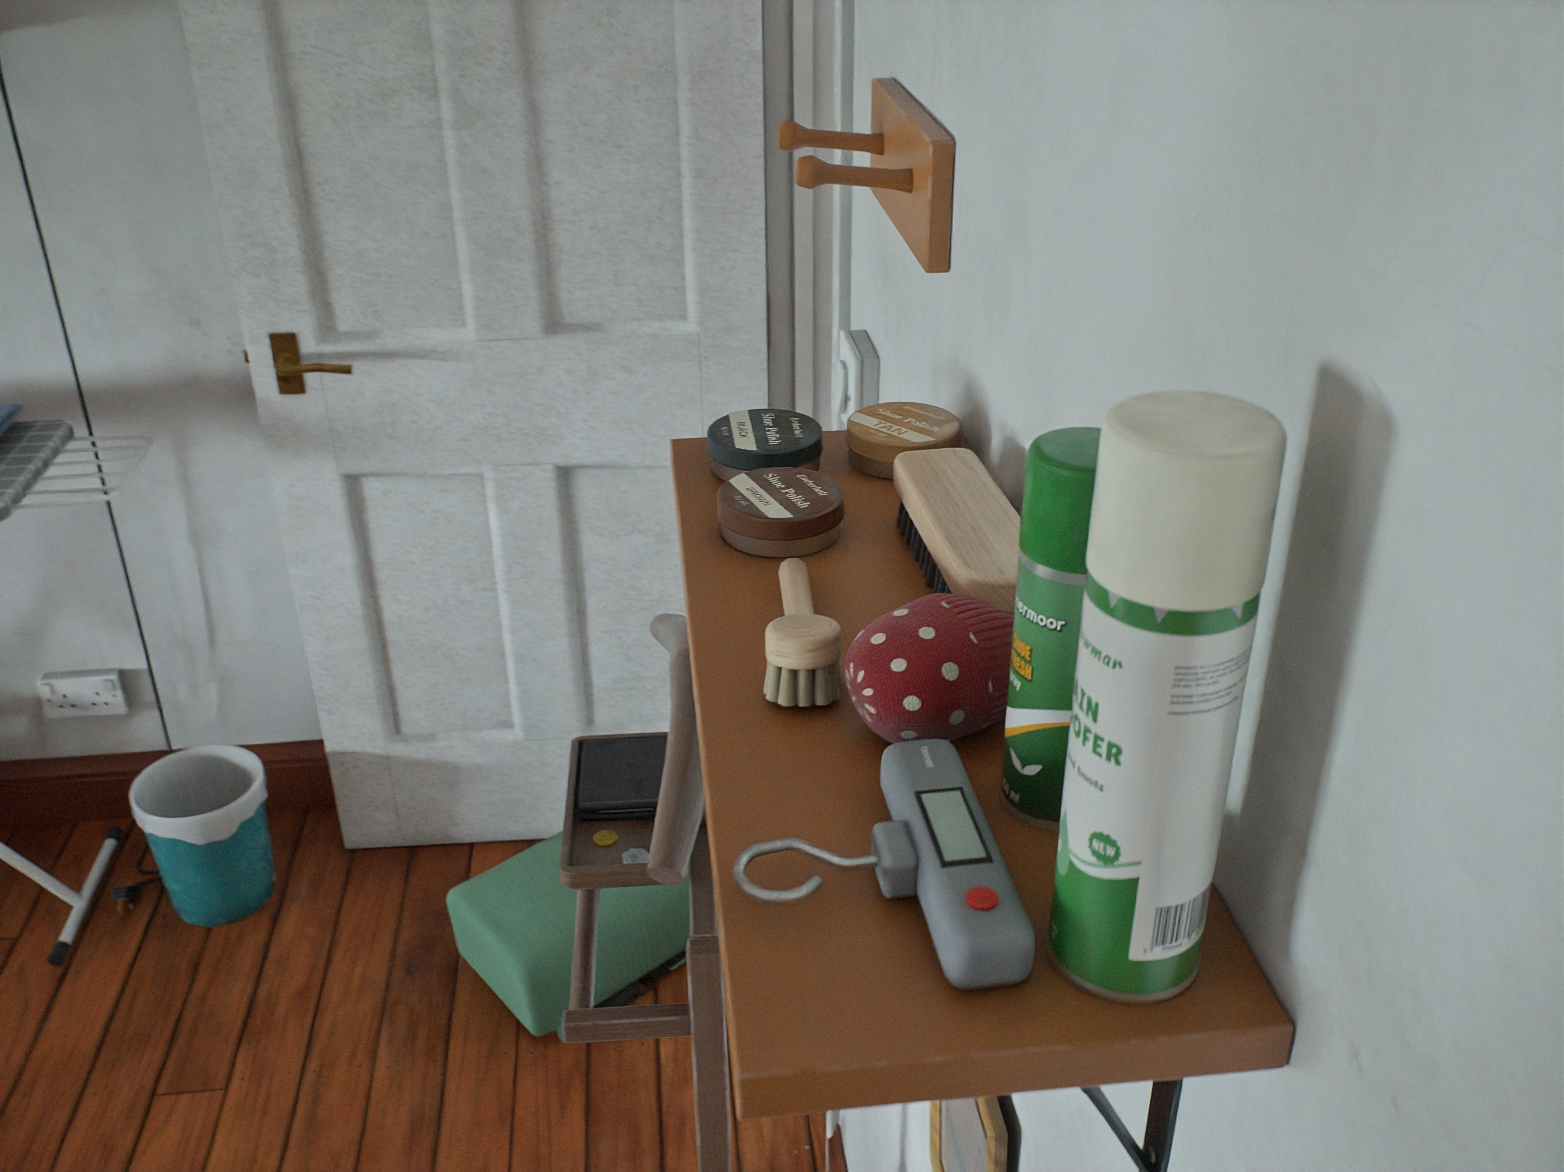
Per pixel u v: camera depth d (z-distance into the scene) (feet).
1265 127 1.631
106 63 7.396
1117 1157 2.428
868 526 2.833
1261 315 1.671
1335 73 1.464
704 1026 4.309
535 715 8.812
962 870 1.795
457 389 7.777
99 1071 7.655
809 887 1.829
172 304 8.015
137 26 7.329
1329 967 1.600
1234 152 1.718
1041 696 1.915
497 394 7.807
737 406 7.937
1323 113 1.494
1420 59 1.307
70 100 7.461
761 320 7.711
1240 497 1.406
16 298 7.911
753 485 2.802
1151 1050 1.679
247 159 7.130
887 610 2.545
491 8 6.879
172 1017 7.986
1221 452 1.388
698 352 7.773
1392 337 1.385
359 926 8.611
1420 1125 1.423
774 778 2.118
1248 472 1.395
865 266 4.470
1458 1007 1.341
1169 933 1.673
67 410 8.239
